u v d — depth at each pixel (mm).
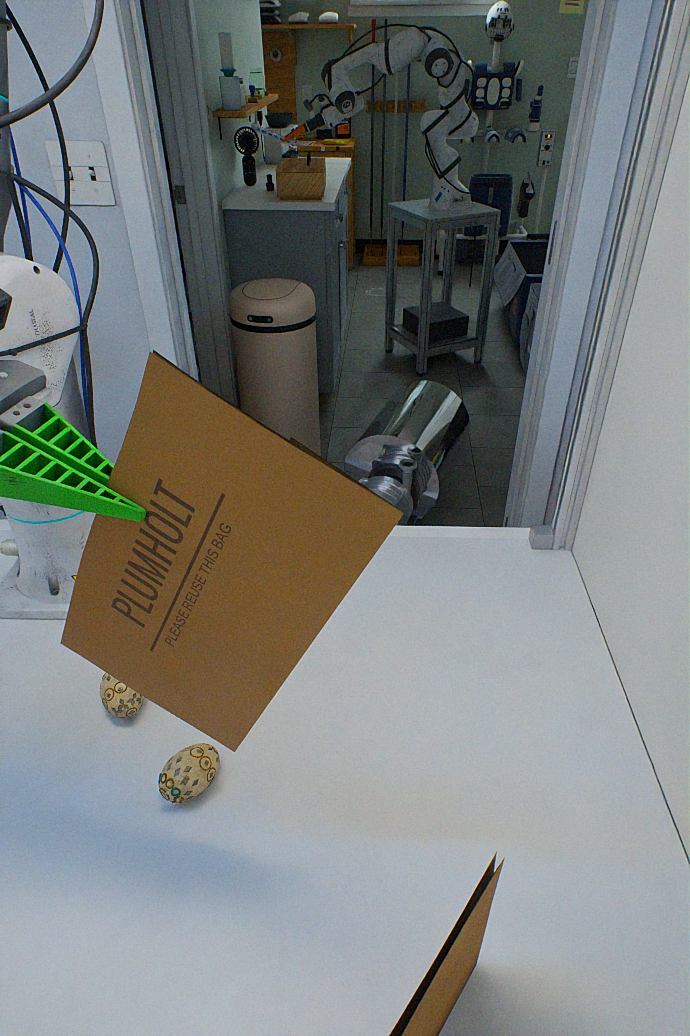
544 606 910
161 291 1476
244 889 612
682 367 659
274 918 593
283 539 429
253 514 426
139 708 752
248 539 439
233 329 2360
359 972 559
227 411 393
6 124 509
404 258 5059
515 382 3394
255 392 2427
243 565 453
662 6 1161
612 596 837
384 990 549
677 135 685
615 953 571
